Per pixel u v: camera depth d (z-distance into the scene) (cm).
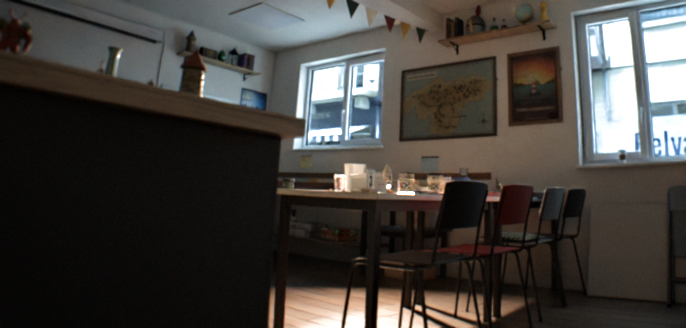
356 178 216.3
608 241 343.0
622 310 284.4
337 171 533.0
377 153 506.2
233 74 588.6
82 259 75.1
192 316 90.0
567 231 373.8
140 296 82.2
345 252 499.0
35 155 71.6
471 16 461.8
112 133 83.1
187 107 91.9
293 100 605.5
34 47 401.8
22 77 67.8
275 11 500.3
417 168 472.6
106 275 77.9
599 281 332.8
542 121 407.6
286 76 625.3
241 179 105.6
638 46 386.4
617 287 323.8
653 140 366.4
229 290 98.1
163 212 89.0
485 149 435.0
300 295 317.2
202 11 507.6
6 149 68.2
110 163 81.9
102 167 80.6
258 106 614.1
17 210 68.2
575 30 422.4
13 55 67.0
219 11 506.9
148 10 503.5
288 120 113.6
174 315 86.9
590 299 321.0
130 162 85.1
